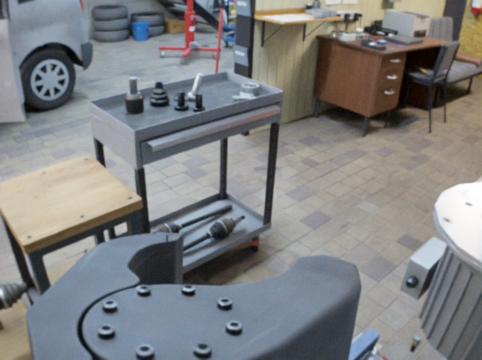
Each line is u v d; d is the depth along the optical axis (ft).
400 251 7.355
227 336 0.317
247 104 5.517
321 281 0.439
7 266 6.421
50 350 0.273
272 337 0.320
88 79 15.221
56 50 11.776
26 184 4.798
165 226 6.506
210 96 5.926
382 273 6.834
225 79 6.674
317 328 0.354
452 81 13.703
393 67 10.946
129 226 4.794
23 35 10.697
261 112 5.619
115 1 22.020
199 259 6.130
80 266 0.416
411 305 6.211
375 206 8.605
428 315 2.895
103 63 17.245
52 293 0.353
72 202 4.530
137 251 0.478
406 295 6.401
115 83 14.838
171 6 24.353
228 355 0.292
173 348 0.295
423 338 5.649
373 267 6.961
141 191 4.908
